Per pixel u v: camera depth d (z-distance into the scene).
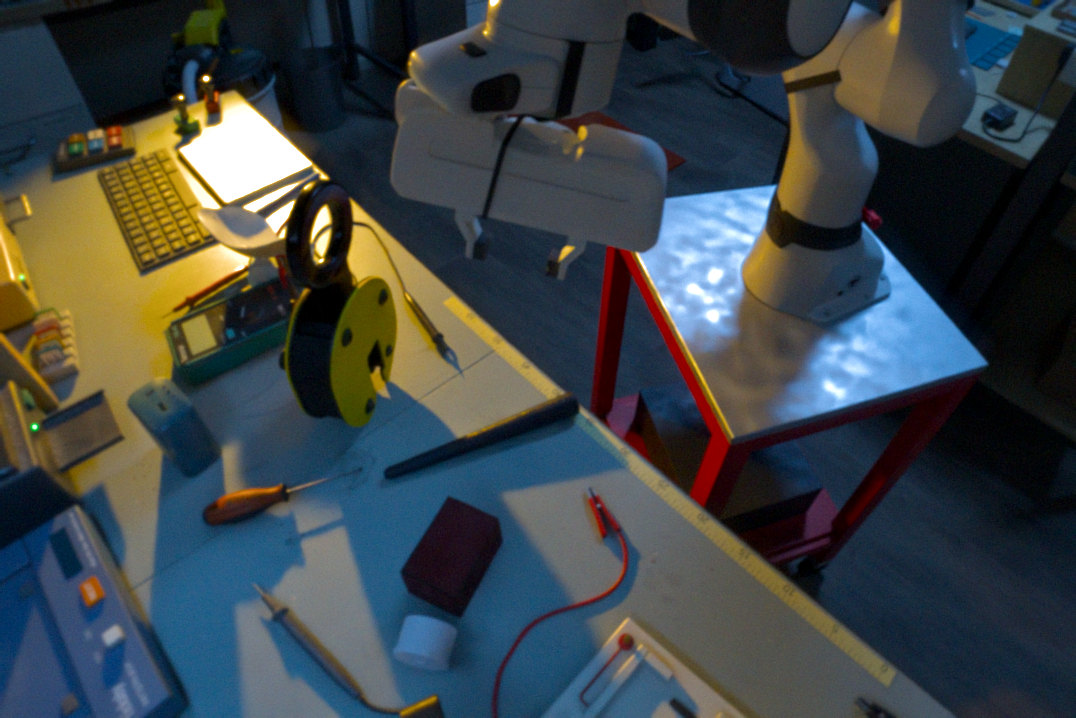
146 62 2.133
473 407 0.655
